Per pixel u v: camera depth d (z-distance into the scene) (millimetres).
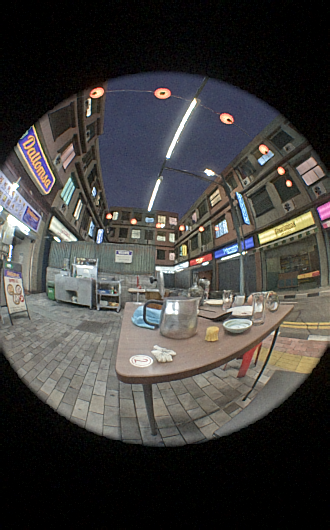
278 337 864
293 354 343
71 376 414
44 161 1495
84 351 929
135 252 4261
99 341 1311
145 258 4314
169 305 321
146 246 4409
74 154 3531
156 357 180
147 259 4325
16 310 612
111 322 2255
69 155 3054
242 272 1809
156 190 2404
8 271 614
